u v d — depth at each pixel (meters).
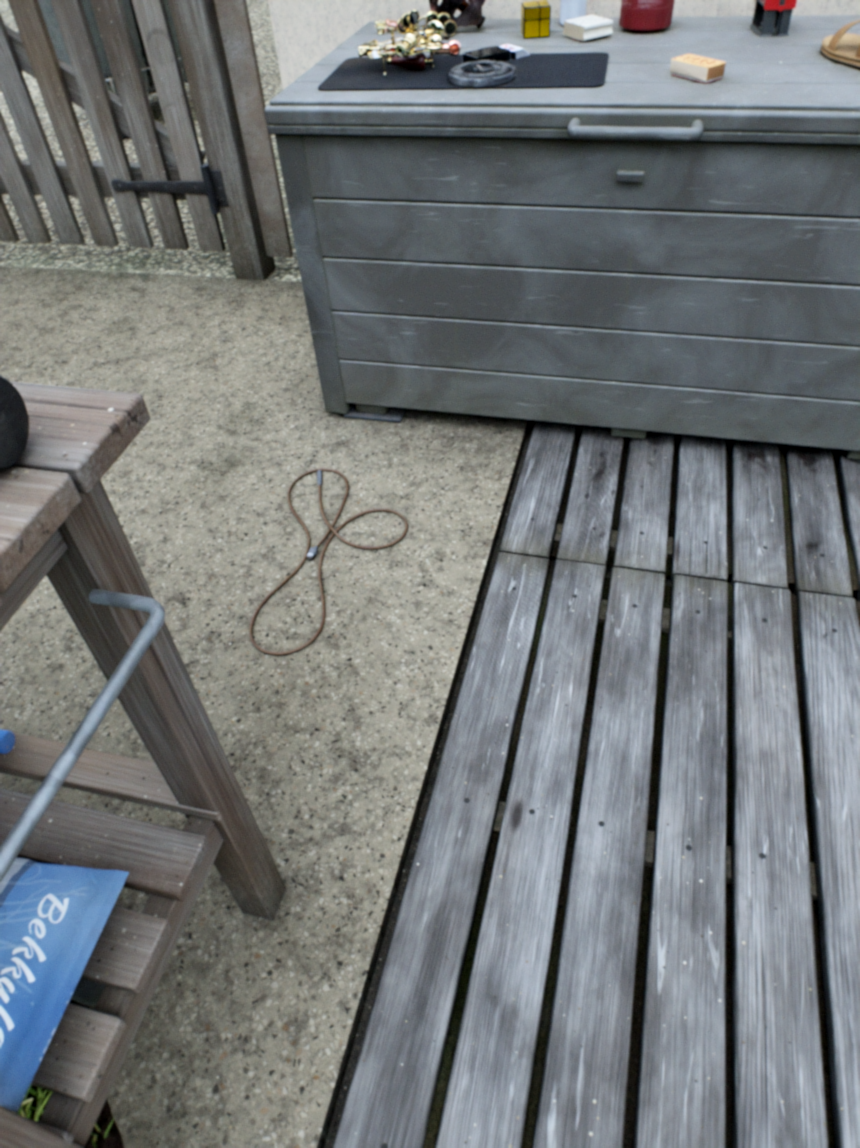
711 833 1.035
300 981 0.946
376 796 1.111
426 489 1.570
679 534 1.427
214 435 1.745
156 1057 0.899
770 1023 0.878
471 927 0.982
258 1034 0.909
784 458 1.578
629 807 1.068
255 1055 0.894
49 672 1.304
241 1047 0.901
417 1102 0.846
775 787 1.074
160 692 0.665
